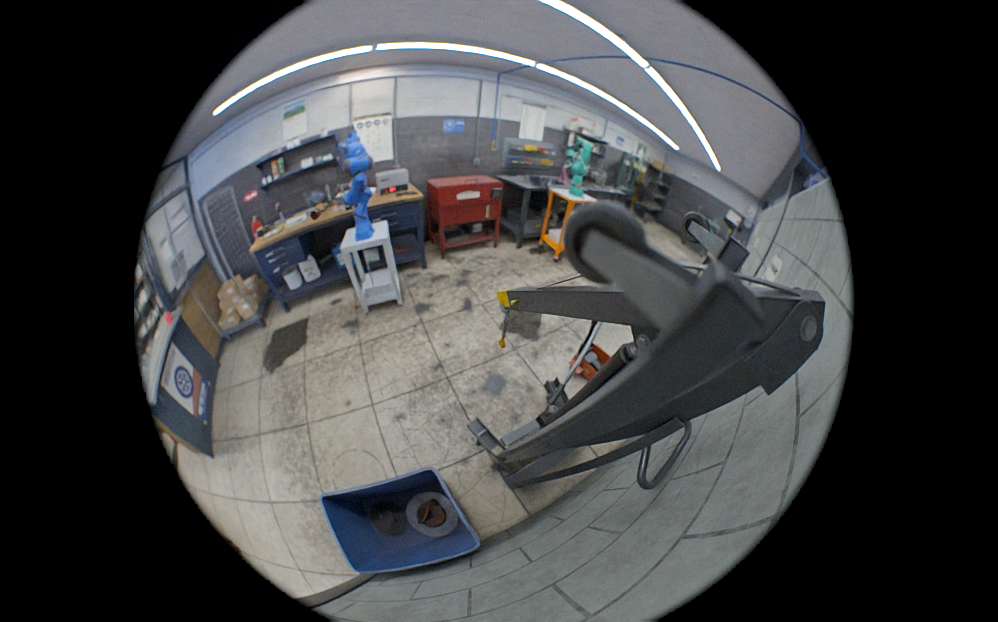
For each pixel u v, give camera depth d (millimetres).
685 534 117
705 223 361
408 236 2705
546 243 3235
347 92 1179
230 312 1254
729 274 112
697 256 4097
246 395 1012
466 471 1079
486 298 2224
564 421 353
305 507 606
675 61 385
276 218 1592
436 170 2398
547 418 941
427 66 1361
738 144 894
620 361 466
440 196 2118
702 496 181
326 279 1969
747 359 182
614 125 2967
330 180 1779
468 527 578
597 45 650
